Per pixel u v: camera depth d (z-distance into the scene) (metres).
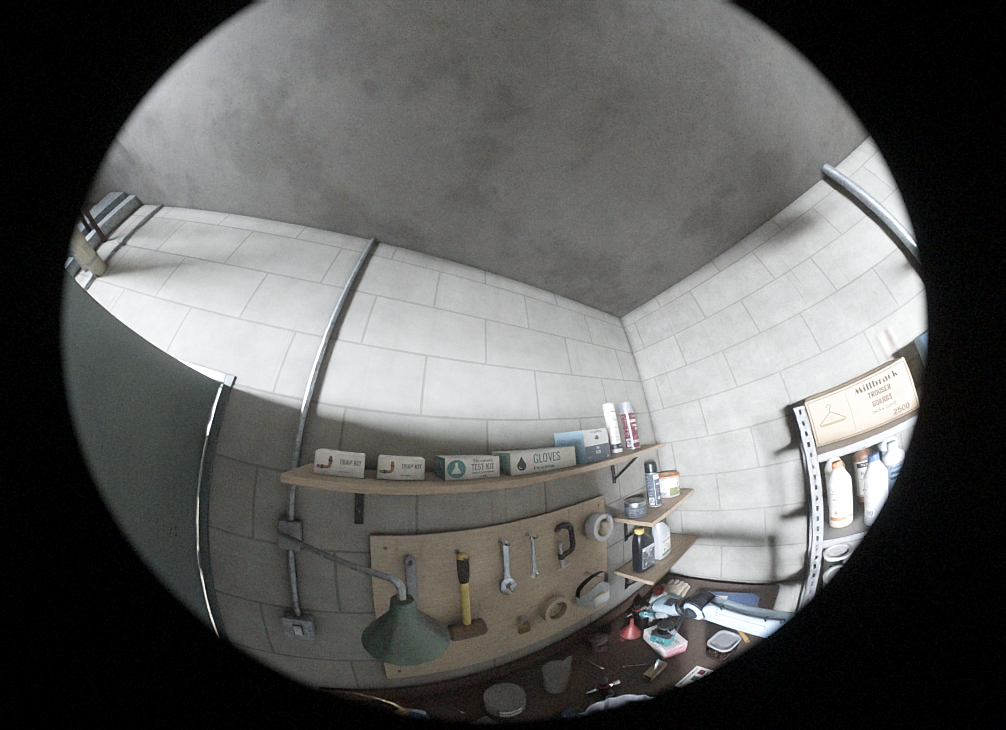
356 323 0.687
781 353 0.584
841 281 0.325
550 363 0.993
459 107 0.447
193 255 0.439
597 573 0.476
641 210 0.758
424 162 0.605
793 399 0.490
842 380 0.300
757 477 0.513
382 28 0.195
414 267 0.923
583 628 0.345
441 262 1.011
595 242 0.939
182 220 0.428
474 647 0.236
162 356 0.174
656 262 1.029
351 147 0.511
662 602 0.255
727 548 0.443
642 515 0.631
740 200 0.597
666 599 0.259
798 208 0.468
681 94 0.317
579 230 0.883
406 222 0.826
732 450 0.674
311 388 0.509
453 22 0.211
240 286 0.521
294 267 0.659
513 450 0.657
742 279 0.797
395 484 0.360
